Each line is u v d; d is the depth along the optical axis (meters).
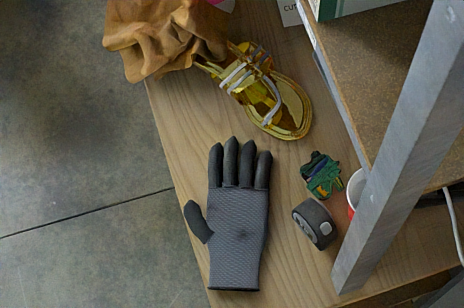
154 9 1.273
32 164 2.155
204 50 1.199
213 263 1.102
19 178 2.139
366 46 0.759
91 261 2.038
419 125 0.520
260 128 1.187
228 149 1.166
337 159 1.171
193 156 1.181
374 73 0.747
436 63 0.454
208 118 1.205
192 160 1.179
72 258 2.043
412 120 0.532
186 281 2.009
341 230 1.126
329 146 1.180
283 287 1.096
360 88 0.741
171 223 2.073
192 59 1.218
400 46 0.758
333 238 1.091
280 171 1.166
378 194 0.689
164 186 2.116
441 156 0.592
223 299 1.092
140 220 2.079
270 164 1.158
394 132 0.584
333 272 1.065
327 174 1.153
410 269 1.098
